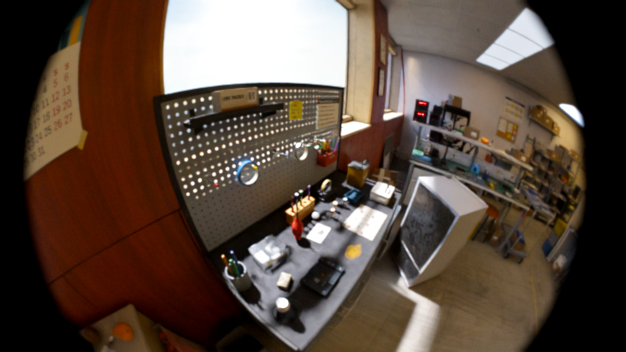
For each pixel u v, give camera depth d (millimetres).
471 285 913
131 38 173
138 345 156
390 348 679
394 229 1800
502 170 1240
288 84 601
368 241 632
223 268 500
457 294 899
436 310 846
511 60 752
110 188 257
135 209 334
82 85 110
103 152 223
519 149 1589
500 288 691
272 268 525
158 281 412
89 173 192
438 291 1003
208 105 406
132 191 319
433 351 532
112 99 206
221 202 542
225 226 580
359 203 859
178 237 477
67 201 125
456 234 816
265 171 667
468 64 1884
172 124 341
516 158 943
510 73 1087
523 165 859
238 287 421
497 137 1972
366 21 1159
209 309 654
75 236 141
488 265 1016
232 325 830
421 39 1840
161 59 275
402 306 977
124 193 298
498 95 1649
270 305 402
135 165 315
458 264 1189
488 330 408
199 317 601
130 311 248
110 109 210
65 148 108
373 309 1005
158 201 398
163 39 249
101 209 233
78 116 128
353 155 1502
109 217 258
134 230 334
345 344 773
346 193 940
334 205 786
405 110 3289
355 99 1615
